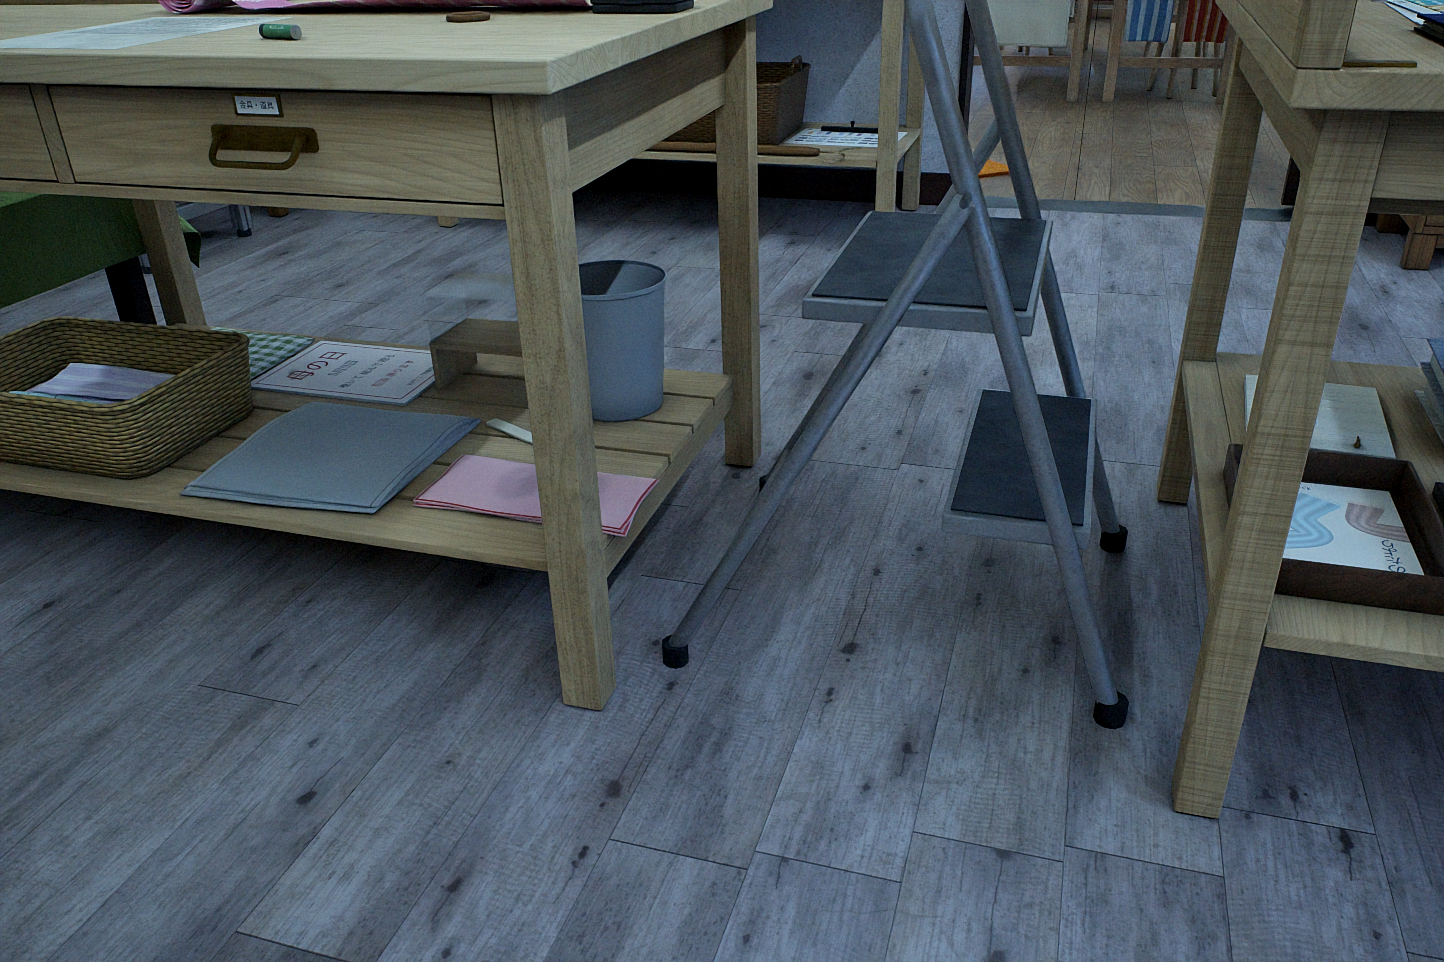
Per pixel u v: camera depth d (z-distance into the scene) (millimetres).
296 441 1614
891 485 1834
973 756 1264
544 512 1232
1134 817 1175
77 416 1507
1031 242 1351
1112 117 4514
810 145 3046
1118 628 1469
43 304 2797
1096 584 1561
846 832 1169
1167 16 4489
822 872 1123
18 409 1536
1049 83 5288
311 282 2892
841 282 1237
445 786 1246
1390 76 795
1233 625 1058
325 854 1163
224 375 1658
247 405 1723
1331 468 1284
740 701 1361
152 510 1499
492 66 993
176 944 1068
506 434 1648
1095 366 2249
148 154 1177
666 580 1603
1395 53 861
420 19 1317
